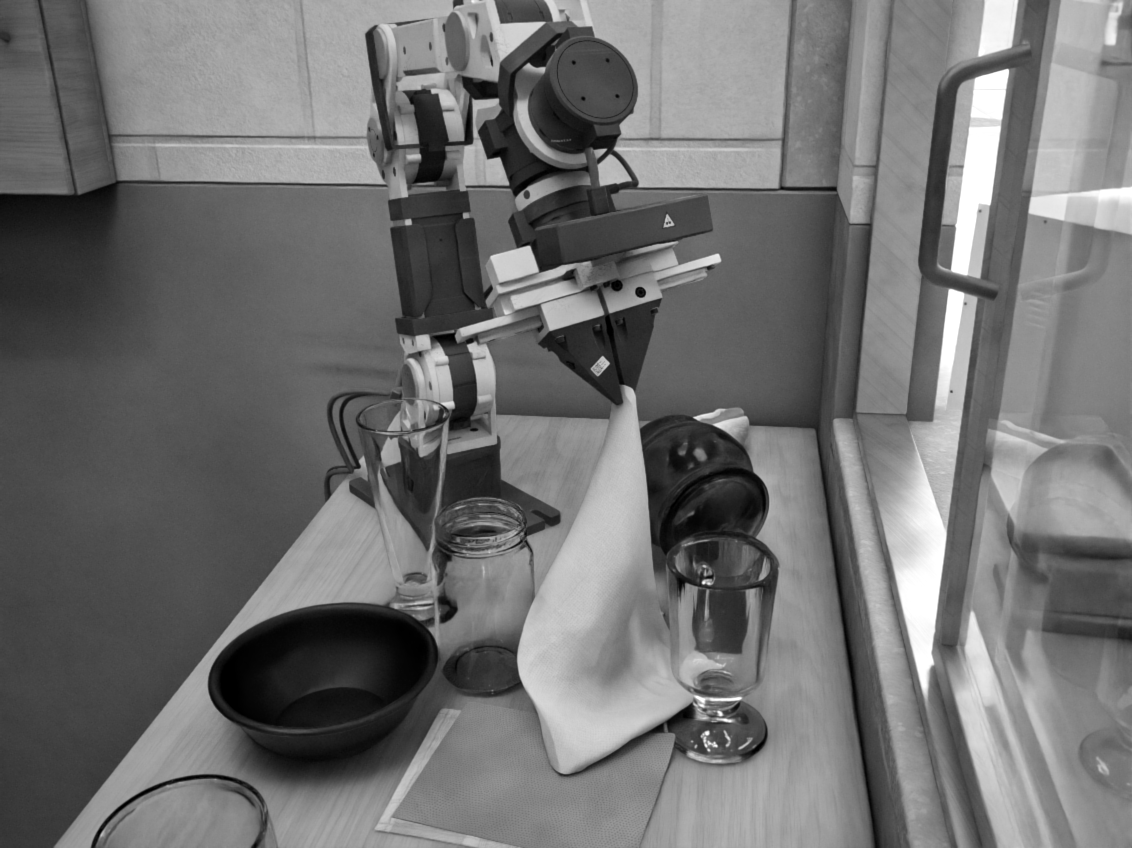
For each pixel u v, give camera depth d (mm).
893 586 820
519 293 775
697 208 752
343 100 1269
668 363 1328
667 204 739
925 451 1061
